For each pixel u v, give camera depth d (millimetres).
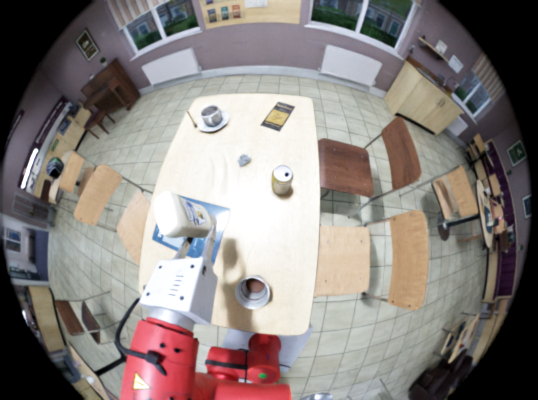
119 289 1044
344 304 1018
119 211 1311
